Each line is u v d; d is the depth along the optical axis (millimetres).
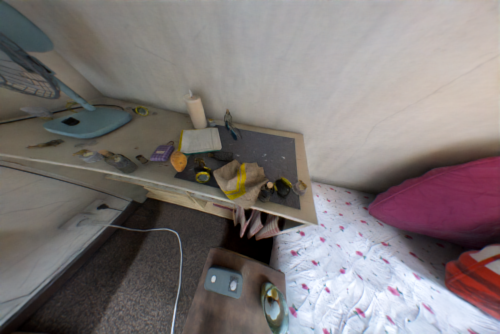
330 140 608
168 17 418
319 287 546
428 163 605
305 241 615
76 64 656
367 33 351
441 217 553
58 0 492
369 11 331
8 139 506
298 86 459
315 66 409
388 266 610
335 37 361
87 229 850
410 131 512
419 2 322
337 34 358
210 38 421
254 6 353
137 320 748
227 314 450
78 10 491
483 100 428
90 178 766
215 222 1025
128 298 791
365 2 324
